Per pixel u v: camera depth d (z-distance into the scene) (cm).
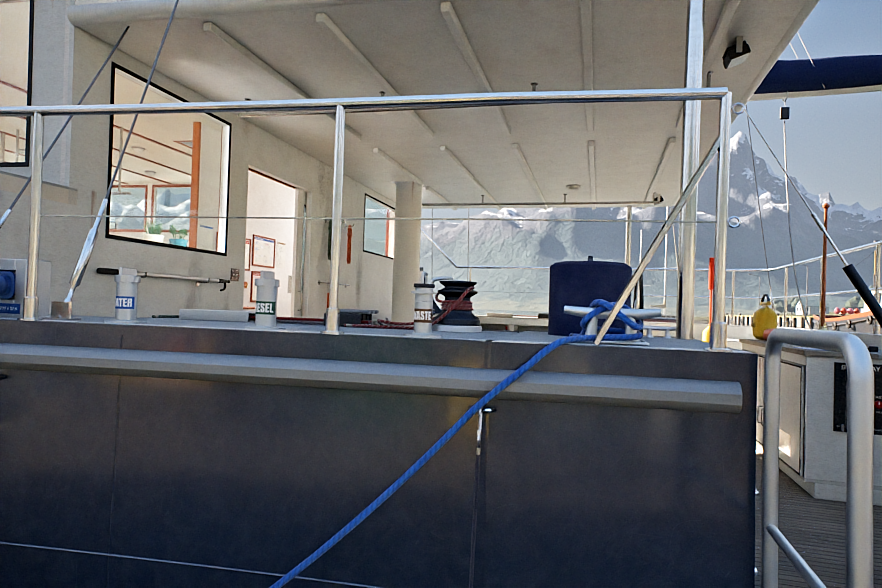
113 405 185.3
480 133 448.1
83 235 304.6
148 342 183.5
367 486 168.5
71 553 186.7
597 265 213.7
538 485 160.0
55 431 189.0
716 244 159.9
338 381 166.6
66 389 188.7
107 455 185.2
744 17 265.5
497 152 500.4
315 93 376.4
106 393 185.9
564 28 279.3
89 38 305.9
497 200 719.4
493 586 161.1
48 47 300.7
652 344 180.6
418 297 175.8
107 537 184.4
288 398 174.0
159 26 294.1
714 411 152.9
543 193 667.2
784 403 406.7
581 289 214.9
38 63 301.9
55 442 188.9
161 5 280.5
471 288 223.1
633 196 667.8
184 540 179.3
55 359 184.7
